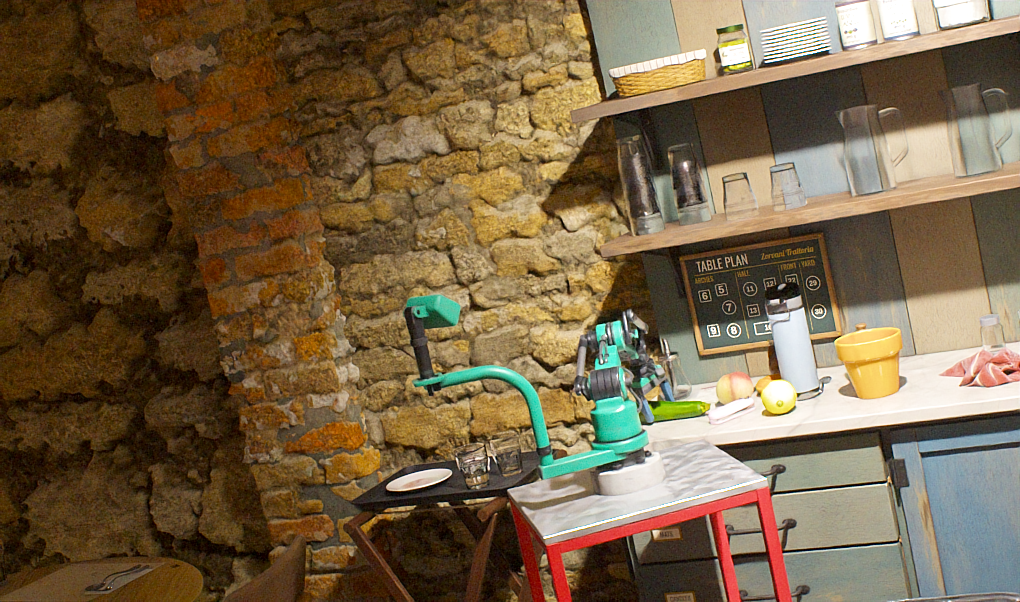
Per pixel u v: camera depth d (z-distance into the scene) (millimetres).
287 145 4430
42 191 4865
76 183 4880
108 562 4266
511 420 4392
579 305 4251
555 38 4153
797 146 3872
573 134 4181
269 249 4465
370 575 4551
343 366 4509
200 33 4409
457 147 4295
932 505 3435
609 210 4162
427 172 4349
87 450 5066
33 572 4338
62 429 5025
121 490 4976
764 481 3100
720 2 3870
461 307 4399
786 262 3929
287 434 4571
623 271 4181
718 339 4038
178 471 4940
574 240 4221
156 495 4937
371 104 4366
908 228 3808
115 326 4889
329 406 4495
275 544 4673
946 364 3700
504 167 4264
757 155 3913
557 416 4340
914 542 3459
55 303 4948
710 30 3894
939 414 3350
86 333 4948
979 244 3749
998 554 3400
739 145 3925
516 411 4382
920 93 3732
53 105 4814
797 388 3663
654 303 4098
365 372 4554
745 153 3923
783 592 3127
